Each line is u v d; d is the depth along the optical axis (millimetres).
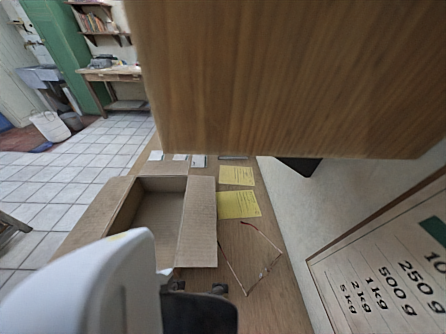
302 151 143
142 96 3365
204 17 82
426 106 112
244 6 79
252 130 129
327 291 250
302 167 291
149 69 100
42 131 2206
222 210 483
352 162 216
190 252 305
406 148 138
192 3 79
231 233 428
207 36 88
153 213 468
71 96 2914
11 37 2559
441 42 87
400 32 84
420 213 140
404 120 120
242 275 352
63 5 2306
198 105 115
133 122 2962
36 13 2157
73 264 75
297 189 356
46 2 2079
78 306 58
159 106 117
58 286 65
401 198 155
